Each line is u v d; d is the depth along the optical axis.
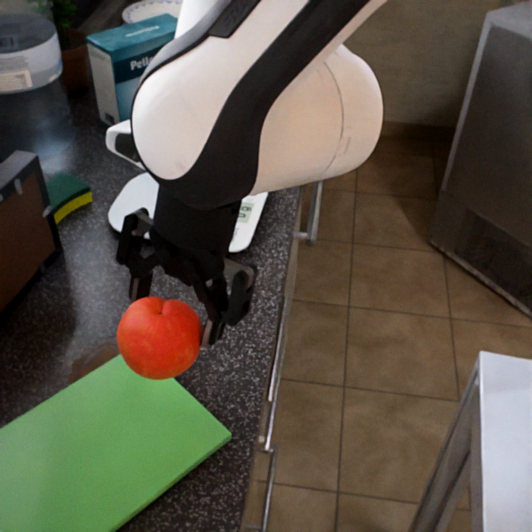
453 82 2.681
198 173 0.352
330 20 0.289
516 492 0.588
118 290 0.820
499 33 1.735
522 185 1.863
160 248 0.574
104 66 1.032
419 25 2.539
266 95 0.321
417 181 2.624
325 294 2.105
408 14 2.516
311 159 0.397
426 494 0.920
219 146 0.341
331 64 0.403
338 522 1.518
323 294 2.104
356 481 1.600
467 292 2.133
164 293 0.818
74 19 1.485
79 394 0.683
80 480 0.609
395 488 1.589
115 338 0.758
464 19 2.500
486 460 0.612
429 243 2.322
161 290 0.822
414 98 2.754
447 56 2.609
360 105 0.411
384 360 1.900
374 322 2.016
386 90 2.747
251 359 0.740
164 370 0.593
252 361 0.738
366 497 1.569
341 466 1.630
